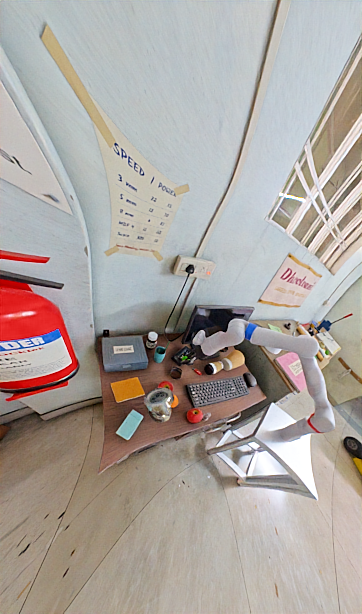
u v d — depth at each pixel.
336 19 0.467
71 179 0.381
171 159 0.415
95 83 0.347
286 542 1.059
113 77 0.350
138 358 0.714
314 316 2.212
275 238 0.834
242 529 0.980
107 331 0.767
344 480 1.532
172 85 0.374
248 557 0.949
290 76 0.460
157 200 0.463
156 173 0.418
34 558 0.762
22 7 0.321
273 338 0.631
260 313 1.375
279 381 1.022
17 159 0.315
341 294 2.210
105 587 0.770
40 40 0.328
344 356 2.244
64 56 0.334
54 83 0.339
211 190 0.511
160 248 0.612
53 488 0.826
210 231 0.645
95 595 0.762
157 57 0.359
